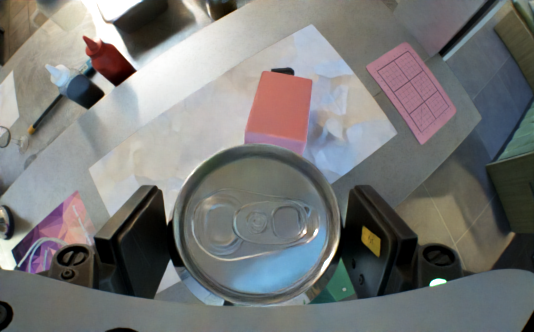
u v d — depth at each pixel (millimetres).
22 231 462
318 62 494
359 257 83
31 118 606
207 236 88
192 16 627
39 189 477
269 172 98
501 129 1394
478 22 345
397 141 464
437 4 380
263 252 86
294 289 81
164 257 96
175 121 486
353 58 494
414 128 464
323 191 95
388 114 473
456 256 53
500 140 1381
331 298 723
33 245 450
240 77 495
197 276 79
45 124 599
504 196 1249
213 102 489
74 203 468
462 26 370
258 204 92
